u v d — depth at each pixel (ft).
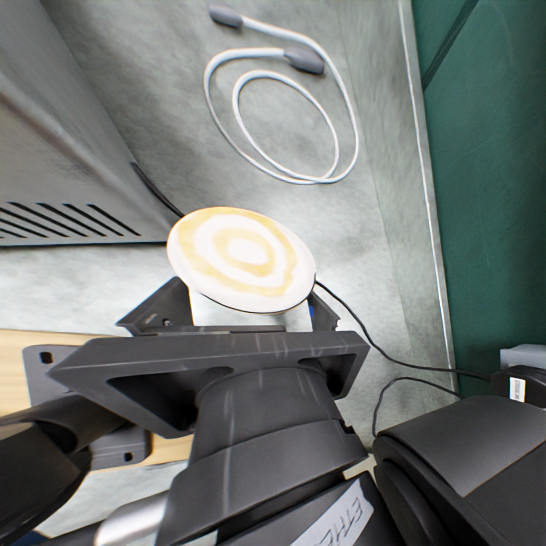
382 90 0.641
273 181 0.700
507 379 0.553
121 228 0.489
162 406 0.242
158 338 0.195
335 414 0.228
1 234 0.431
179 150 0.584
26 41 0.295
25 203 0.366
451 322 0.885
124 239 0.536
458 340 0.895
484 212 0.584
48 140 0.276
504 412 0.214
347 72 0.717
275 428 0.168
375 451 0.256
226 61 0.582
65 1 0.452
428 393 1.238
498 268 0.616
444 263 0.782
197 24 0.543
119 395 0.181
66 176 0.331
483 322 0.744
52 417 0.441
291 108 0.673
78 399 0.523
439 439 0.179
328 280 0.870
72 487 0.370
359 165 0.811
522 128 0.446
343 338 0.288
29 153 0.286
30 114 0.249
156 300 0.256
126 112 0.527
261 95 0.633
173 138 0.574
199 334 0.232
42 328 0.553
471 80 0.485
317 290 0.860
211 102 0.589
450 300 0.836
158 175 0.578
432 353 1.020
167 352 0.180
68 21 0.460
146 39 0.512
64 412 0.466
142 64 0.519
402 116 0.620
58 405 0.480
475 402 0.252
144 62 0.520
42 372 0.523
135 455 0.656
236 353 0.201
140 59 0.516
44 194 0.356
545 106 0.405
